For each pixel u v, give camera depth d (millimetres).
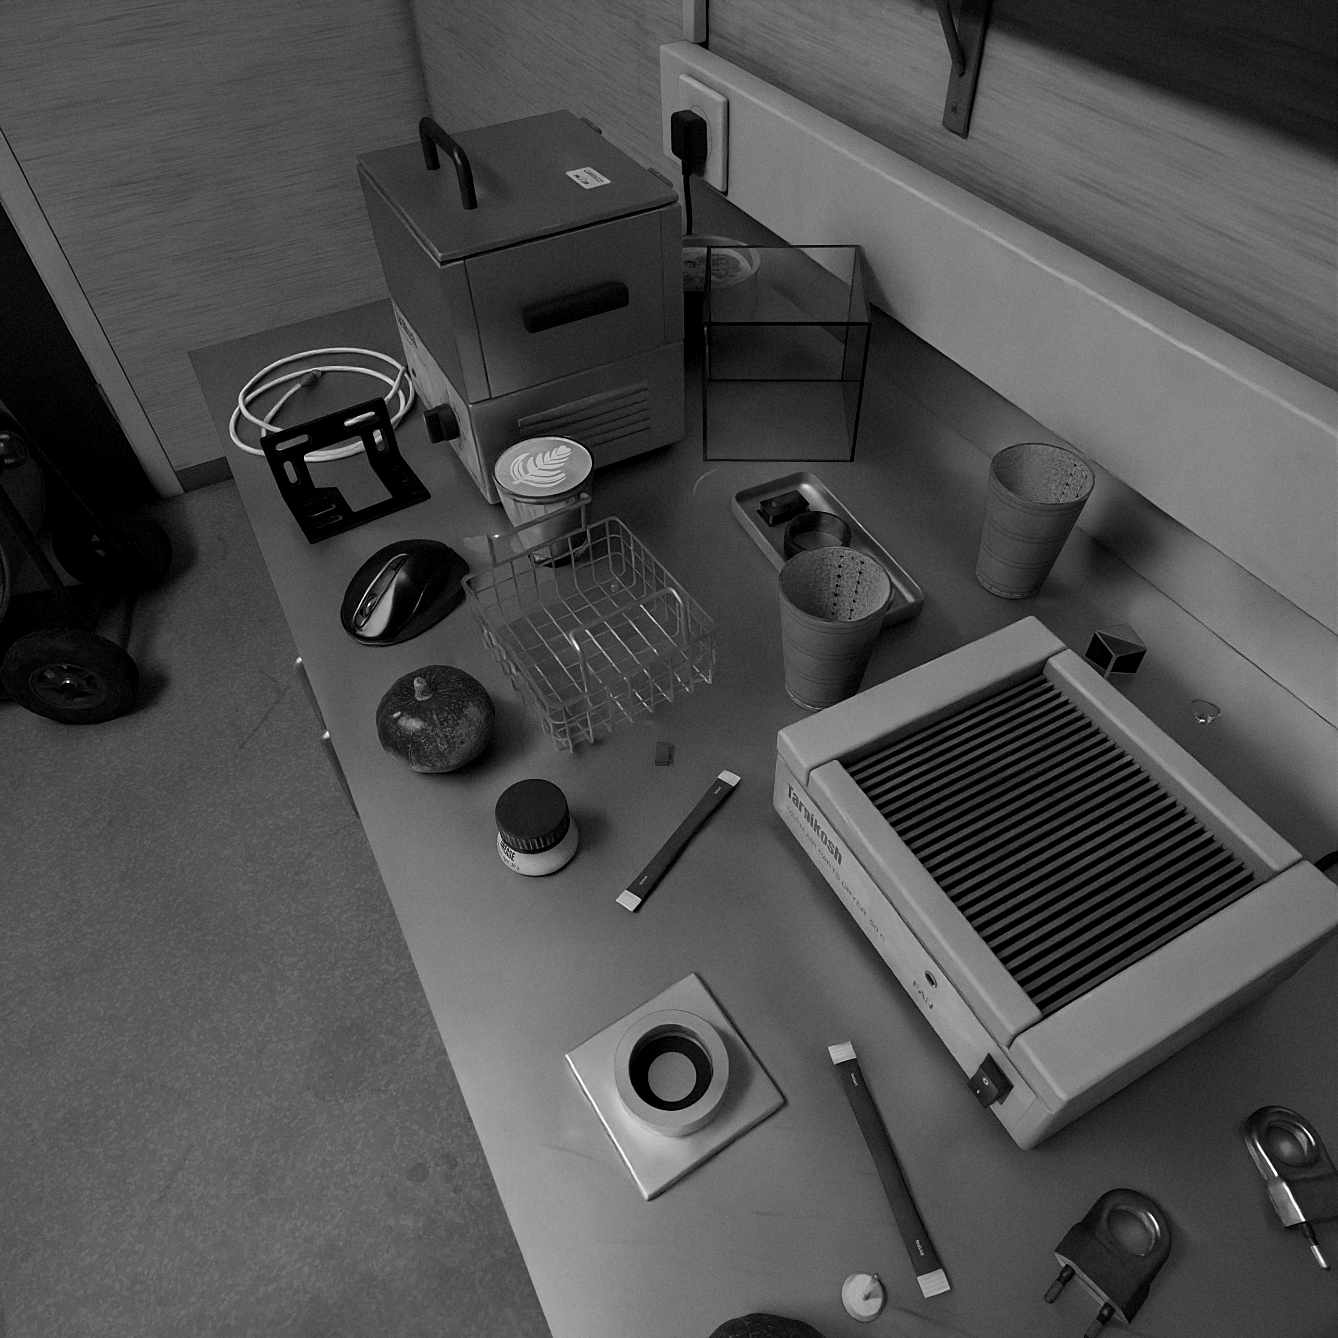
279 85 1798
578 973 523
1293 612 612
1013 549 664
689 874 561
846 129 810
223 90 1762
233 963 1453
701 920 542
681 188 1141
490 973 525
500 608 686
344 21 1780
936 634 682
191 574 2039
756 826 581
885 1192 448
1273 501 557
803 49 851
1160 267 619
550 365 717
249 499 810
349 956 1454
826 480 801
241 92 1777
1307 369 559
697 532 763
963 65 688
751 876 559
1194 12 541
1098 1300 416
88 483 2126
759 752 618
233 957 1459
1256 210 551
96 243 1824
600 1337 414
